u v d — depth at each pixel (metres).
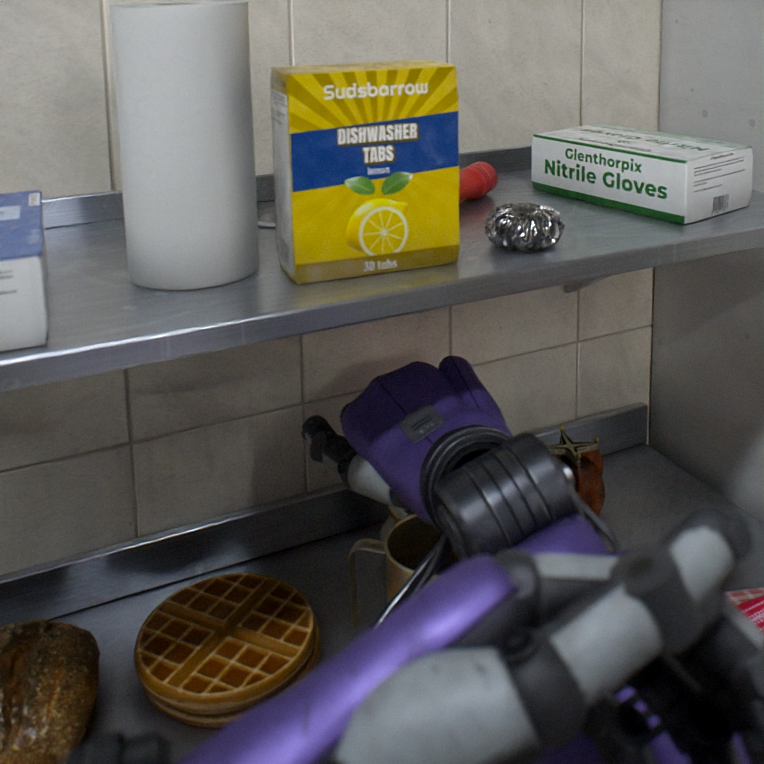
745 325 1.160
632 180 0.955
